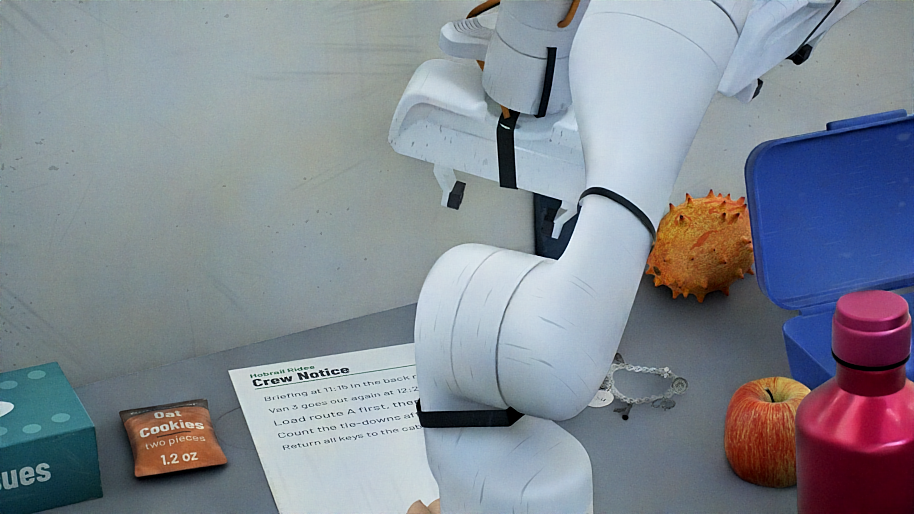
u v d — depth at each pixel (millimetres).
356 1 2228
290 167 2258
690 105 1579
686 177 2442
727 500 1952
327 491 1989
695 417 2069
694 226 2211
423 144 2123
